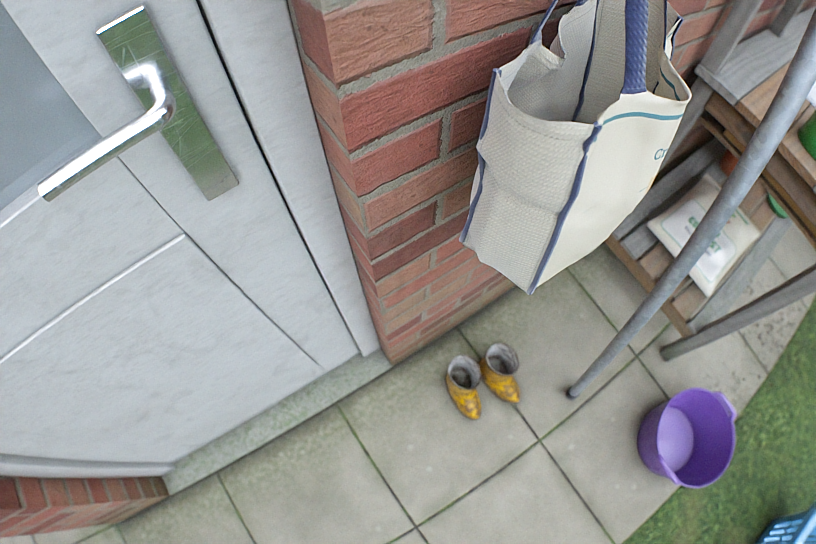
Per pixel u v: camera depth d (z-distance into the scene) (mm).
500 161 300
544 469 1097
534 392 1199
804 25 786
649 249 1398
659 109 251
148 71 254
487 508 1056
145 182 342
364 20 245
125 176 322
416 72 314
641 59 231
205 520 1037
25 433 502
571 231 330
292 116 367
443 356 1257
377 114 331
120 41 221
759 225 1181
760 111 580
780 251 1381
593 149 251
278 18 275
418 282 740
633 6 210
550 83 399
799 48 250
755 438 1070
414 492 1084
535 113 433
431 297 868
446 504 1066
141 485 954
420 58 303
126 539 990
